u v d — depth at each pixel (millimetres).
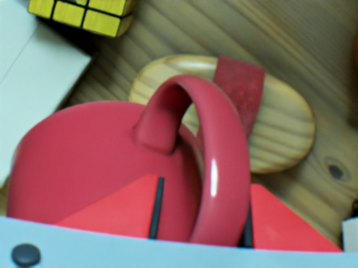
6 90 386
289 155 355
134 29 405
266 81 356
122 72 408
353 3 380
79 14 352
